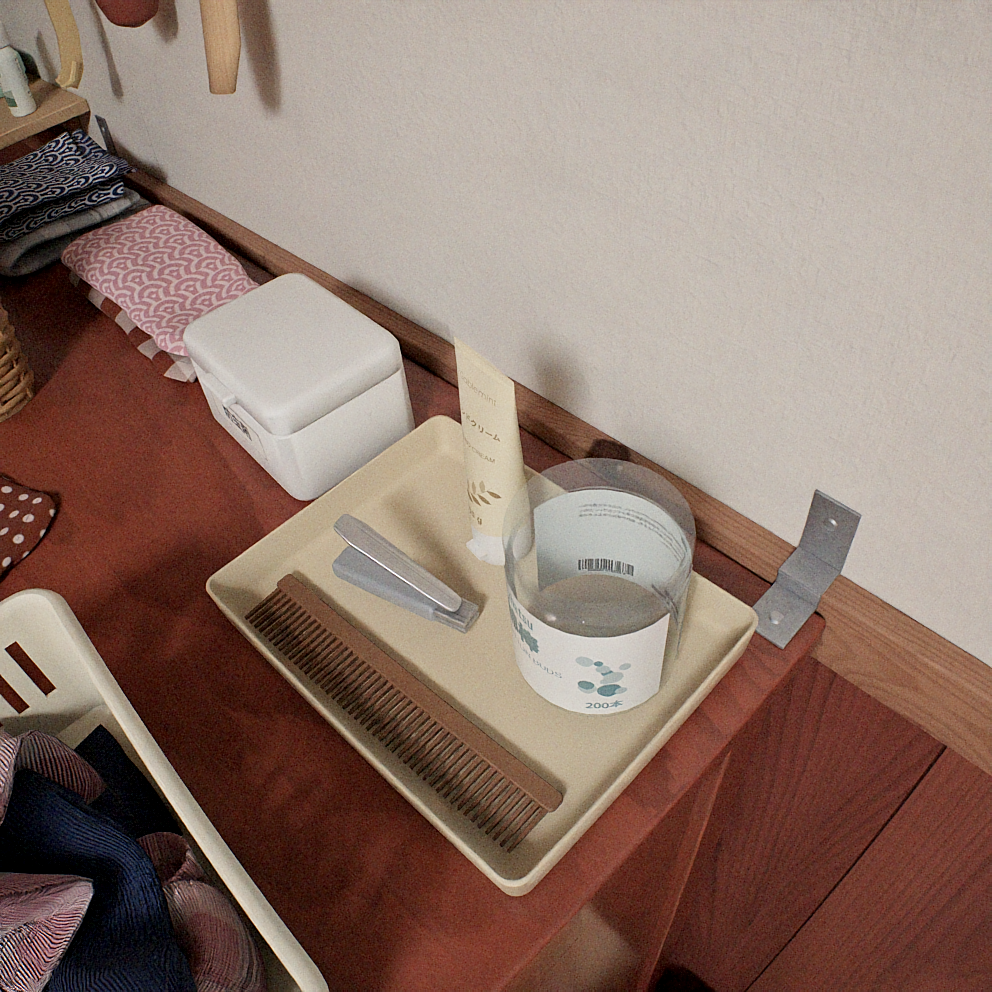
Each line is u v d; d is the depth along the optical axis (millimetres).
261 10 471
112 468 487
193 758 353
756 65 274
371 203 507
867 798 463
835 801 490
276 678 380
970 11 212
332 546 431
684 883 605
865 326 304
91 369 560
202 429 506
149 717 369
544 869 298
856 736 438
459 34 368
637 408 434
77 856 263
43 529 450
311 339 443
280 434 416
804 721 467
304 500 454
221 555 434
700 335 371
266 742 358
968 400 287
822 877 558
